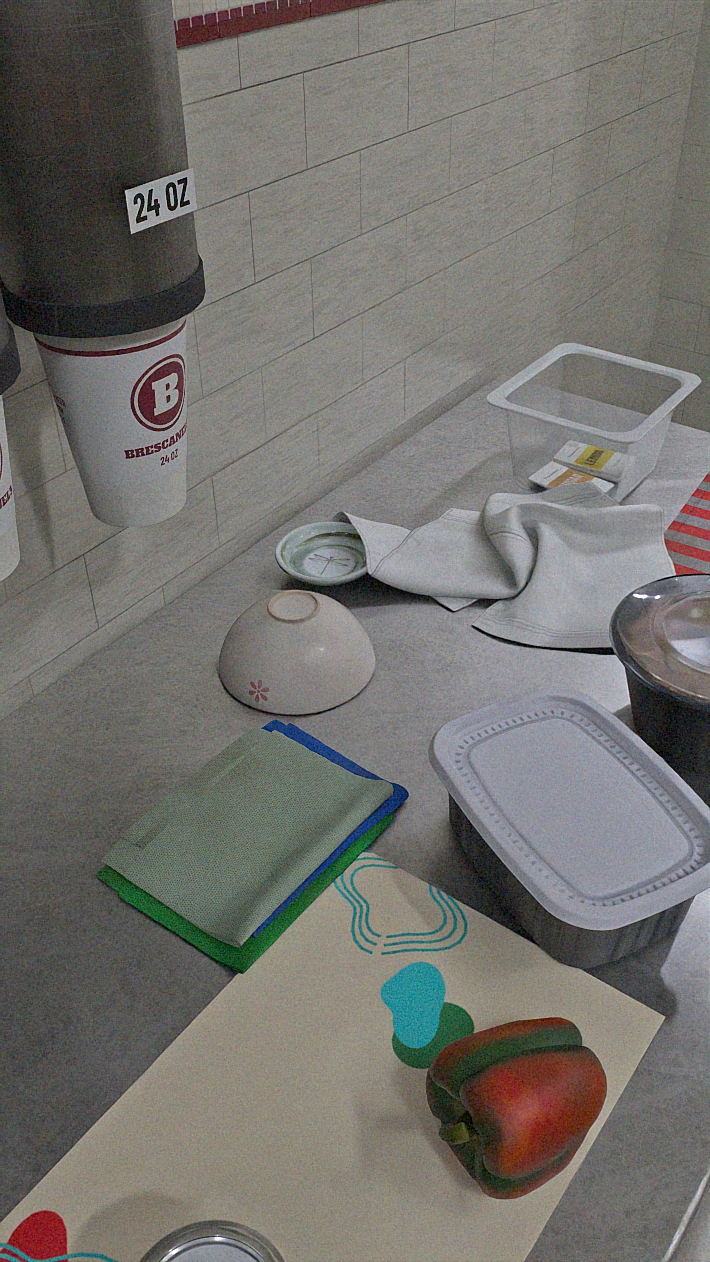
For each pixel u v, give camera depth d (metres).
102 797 0.773
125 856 0.723
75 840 0.741
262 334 0.944
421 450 1.169
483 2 1.030
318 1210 0.542
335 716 0.836
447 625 0.924
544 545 0.948
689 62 1.464
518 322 1.330
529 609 0.913
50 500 0.814
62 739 0.821
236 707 0.846
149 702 0.853
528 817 0.667
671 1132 0.572
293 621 0.836
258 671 0.833
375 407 1.135
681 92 1.479
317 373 1.030
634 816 0.668
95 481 0.678
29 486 0.792
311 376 1.024
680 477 1.115
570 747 0.717
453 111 1.055
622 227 1.480
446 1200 0.544
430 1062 0.604
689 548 1.005
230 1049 0.613
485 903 0.693
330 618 0.850
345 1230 0.534
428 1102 0.558
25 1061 0.611
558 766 0.703
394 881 0.706
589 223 1.392
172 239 0.586
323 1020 0.626
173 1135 0.573
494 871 0.680
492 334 1.287
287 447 1.034
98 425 0.644
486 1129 0.508
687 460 1.143
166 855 0.714
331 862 0.708
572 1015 0.626
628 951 0.653
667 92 1.442
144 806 0.765
